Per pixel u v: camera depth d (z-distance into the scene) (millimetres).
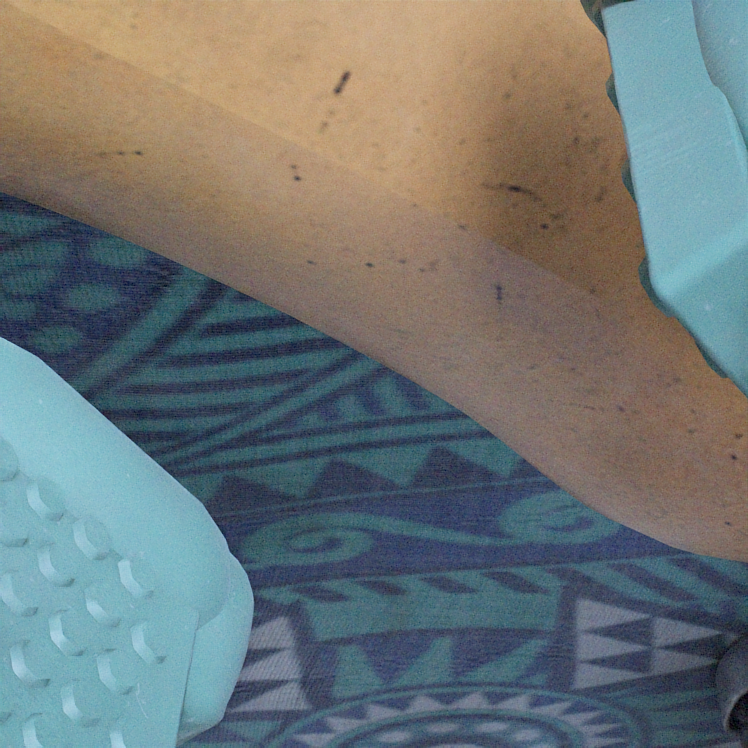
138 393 263
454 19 136
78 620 130
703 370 159
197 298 244
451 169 142
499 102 140
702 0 103
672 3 105
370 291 151
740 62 96
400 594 325
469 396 167
